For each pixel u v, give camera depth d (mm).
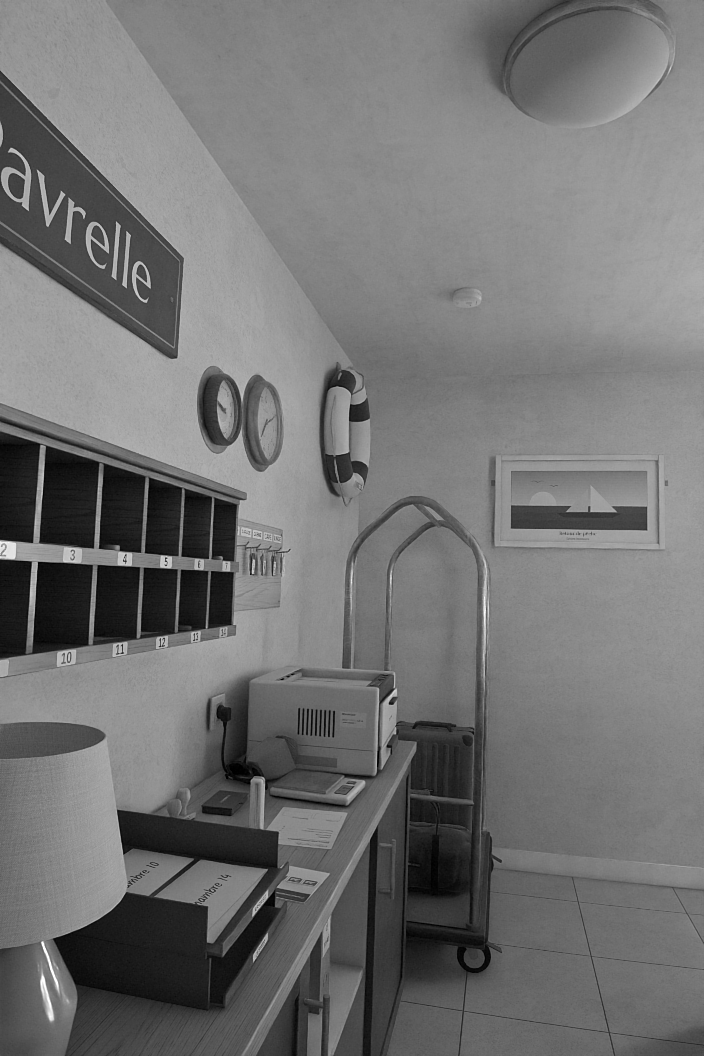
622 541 3190
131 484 1089
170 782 1526
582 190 1775
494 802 3231
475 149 1624
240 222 1880
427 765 2871
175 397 1527
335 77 1399
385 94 1445
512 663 3268
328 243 2120
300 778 1618
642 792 3085
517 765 3222
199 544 1334
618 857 3083
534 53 1255
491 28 1252
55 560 854
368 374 3471
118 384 1297
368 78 1398
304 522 2547
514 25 1242
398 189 1809
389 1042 1816
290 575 2387
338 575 3092
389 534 3460
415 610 3397
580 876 3106
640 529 3176
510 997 2164
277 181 1789
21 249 995
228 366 1819
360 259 2221
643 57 1225
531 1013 2079
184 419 1573
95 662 1236
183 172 1538
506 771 3231
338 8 1219
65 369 1136
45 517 971
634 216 1888
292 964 873
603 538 3211
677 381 3204
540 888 2986
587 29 1187
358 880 1571
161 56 1349
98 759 633
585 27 1186
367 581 3465
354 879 1573
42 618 958
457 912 2353
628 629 3161
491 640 3300
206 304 1676
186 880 954
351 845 1288
